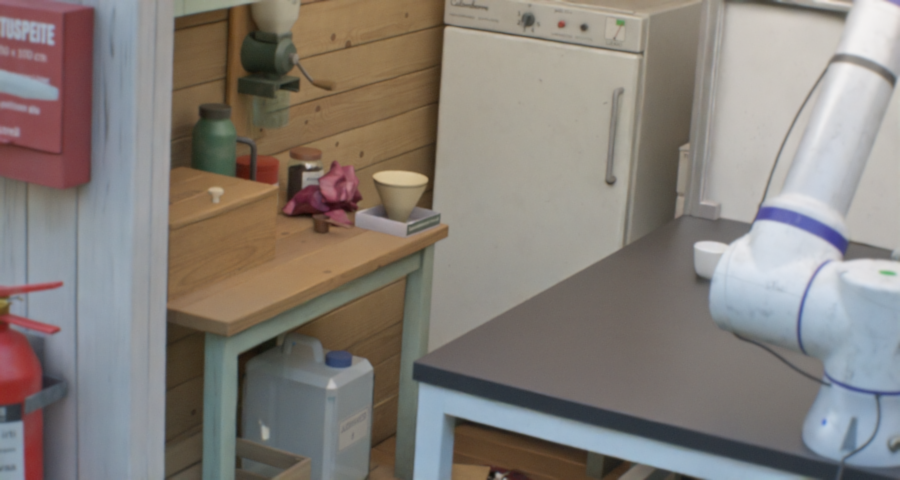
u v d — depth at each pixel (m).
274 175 3.809
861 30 2.951
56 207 3.106
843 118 2.913
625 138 4.385
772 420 2.932
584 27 4.365
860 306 2.732
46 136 2.978
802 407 2.998
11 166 3.037
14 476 3.114
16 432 3.095
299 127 4.147
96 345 3.129
